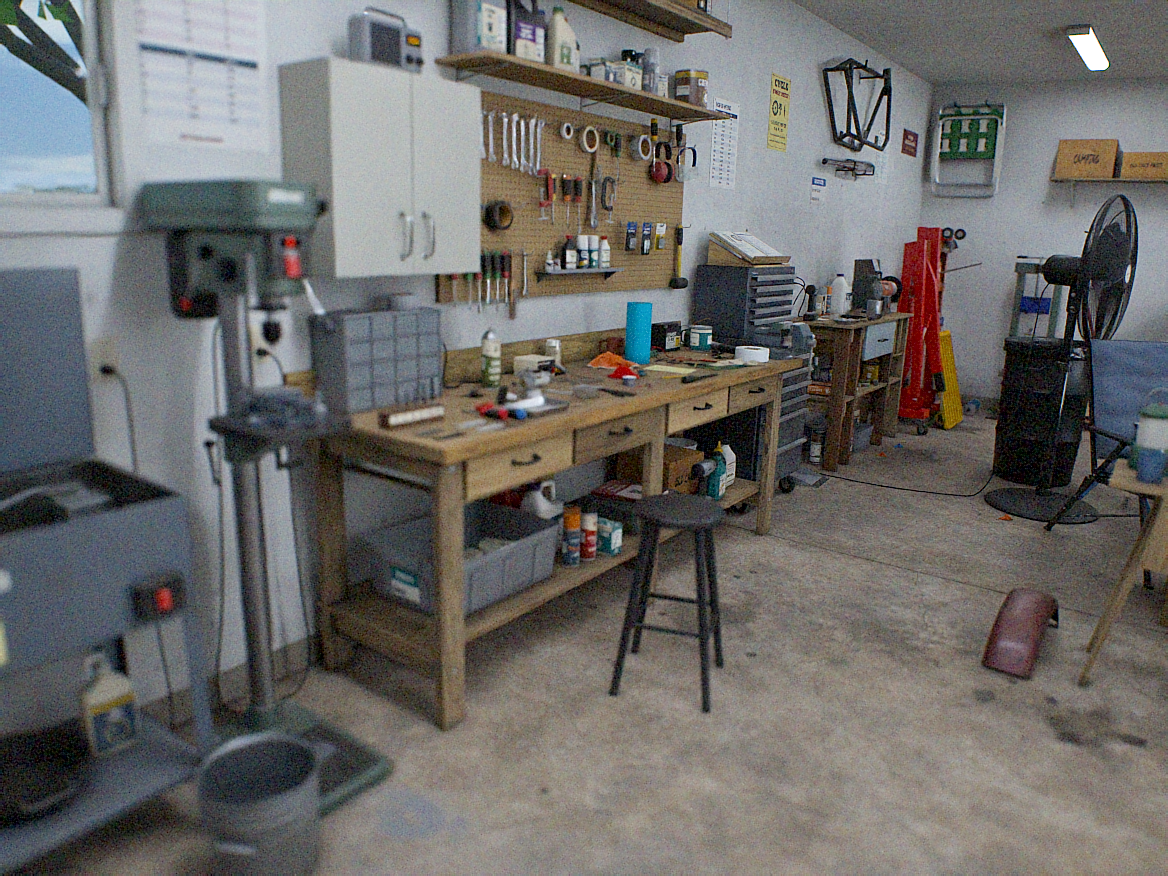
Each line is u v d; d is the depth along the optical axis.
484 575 2.727
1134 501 4.960
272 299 1.982
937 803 2.229
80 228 2.028
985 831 2.121
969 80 7.037
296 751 1.997
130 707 2.047
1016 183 7.151
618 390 3.028
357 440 2.417
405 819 2.120
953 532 4.349
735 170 4.680
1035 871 1.980
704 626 2.616
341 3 2.515
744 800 2.232
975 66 6.464
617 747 2.454
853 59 5.477
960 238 6.504
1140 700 2.752
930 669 2.943
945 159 7.460
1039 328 7.252
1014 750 2.471
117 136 2.070
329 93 2.271
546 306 3.555
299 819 1.837
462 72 2.954
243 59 2.297
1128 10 4.682
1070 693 2.794
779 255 4.622
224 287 1.988
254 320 2.472
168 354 2.278
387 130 2.446
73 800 1.853
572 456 2.796
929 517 4.577
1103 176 6.517
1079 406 5.078
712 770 2.357
